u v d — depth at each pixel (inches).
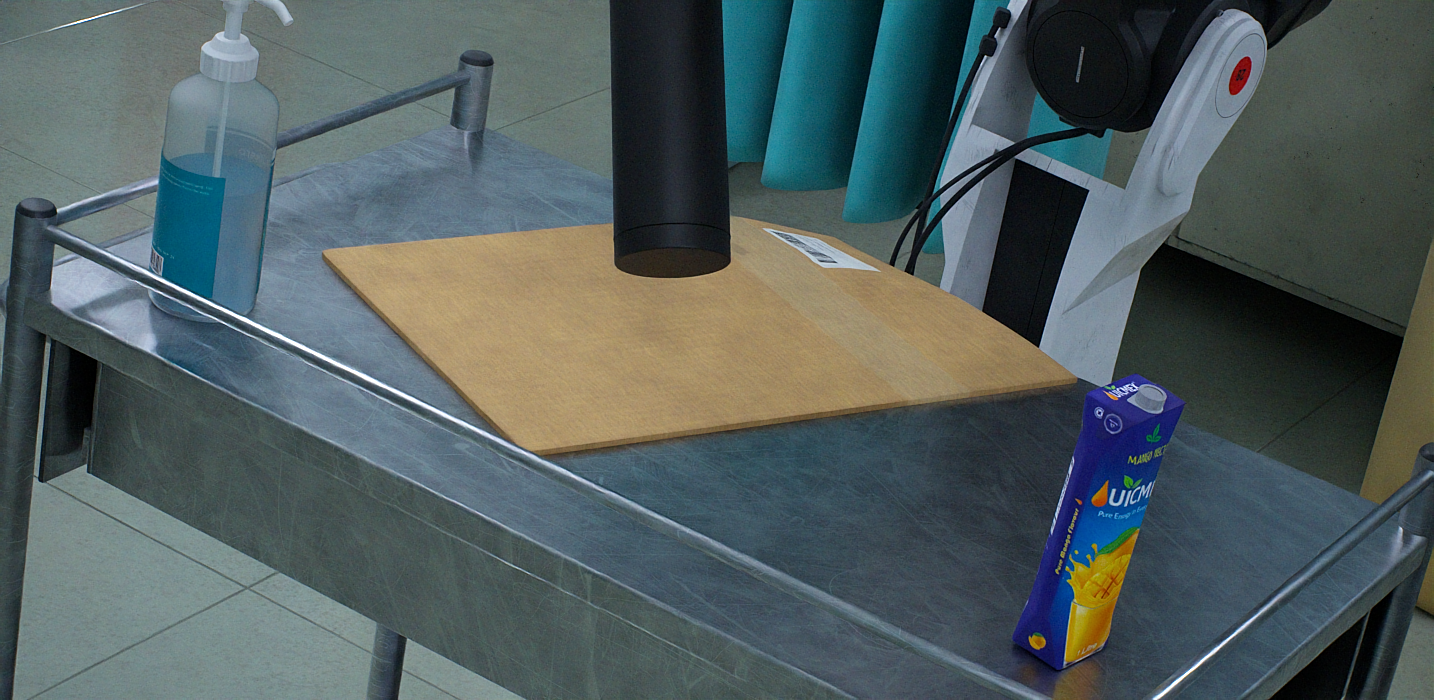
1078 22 91.04
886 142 143.82
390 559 75.08
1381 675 79.09
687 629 68.26
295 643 128.34
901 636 65.56
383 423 73.71
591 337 79.23
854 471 75.50
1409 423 145.02
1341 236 164.47
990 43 93.02
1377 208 162.96
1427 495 76.97
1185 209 93.27
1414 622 145.79
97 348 75.77
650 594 68.77
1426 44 159.12
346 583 76.07
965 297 95.27
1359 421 164.35
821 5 143.61
